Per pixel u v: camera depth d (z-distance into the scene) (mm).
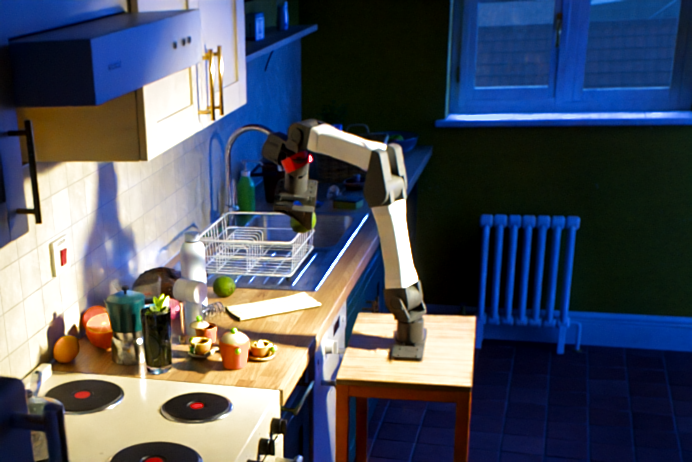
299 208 2602
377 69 4716
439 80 4634
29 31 1774
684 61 4385
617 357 4657
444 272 4954
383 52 4678
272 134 2567
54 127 2335
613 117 4422
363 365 2413
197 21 2091
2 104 1669
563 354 4738
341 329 3115
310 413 2856
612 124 4410
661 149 4406
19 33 1743
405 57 4651
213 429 2195
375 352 2481
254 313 2821
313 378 2812
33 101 1708
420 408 4332
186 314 2709
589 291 4738
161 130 2344
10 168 1711
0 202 1702
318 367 2838
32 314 2507
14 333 2429
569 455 3862
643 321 4683
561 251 4717
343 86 4801
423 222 4901
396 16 4600
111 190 2891
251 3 4037
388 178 2364
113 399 2359
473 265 4890
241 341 2459
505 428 4104
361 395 2356
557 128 4527
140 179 3086
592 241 4651
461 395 2279
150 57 1871
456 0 4624
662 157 4417
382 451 4005
